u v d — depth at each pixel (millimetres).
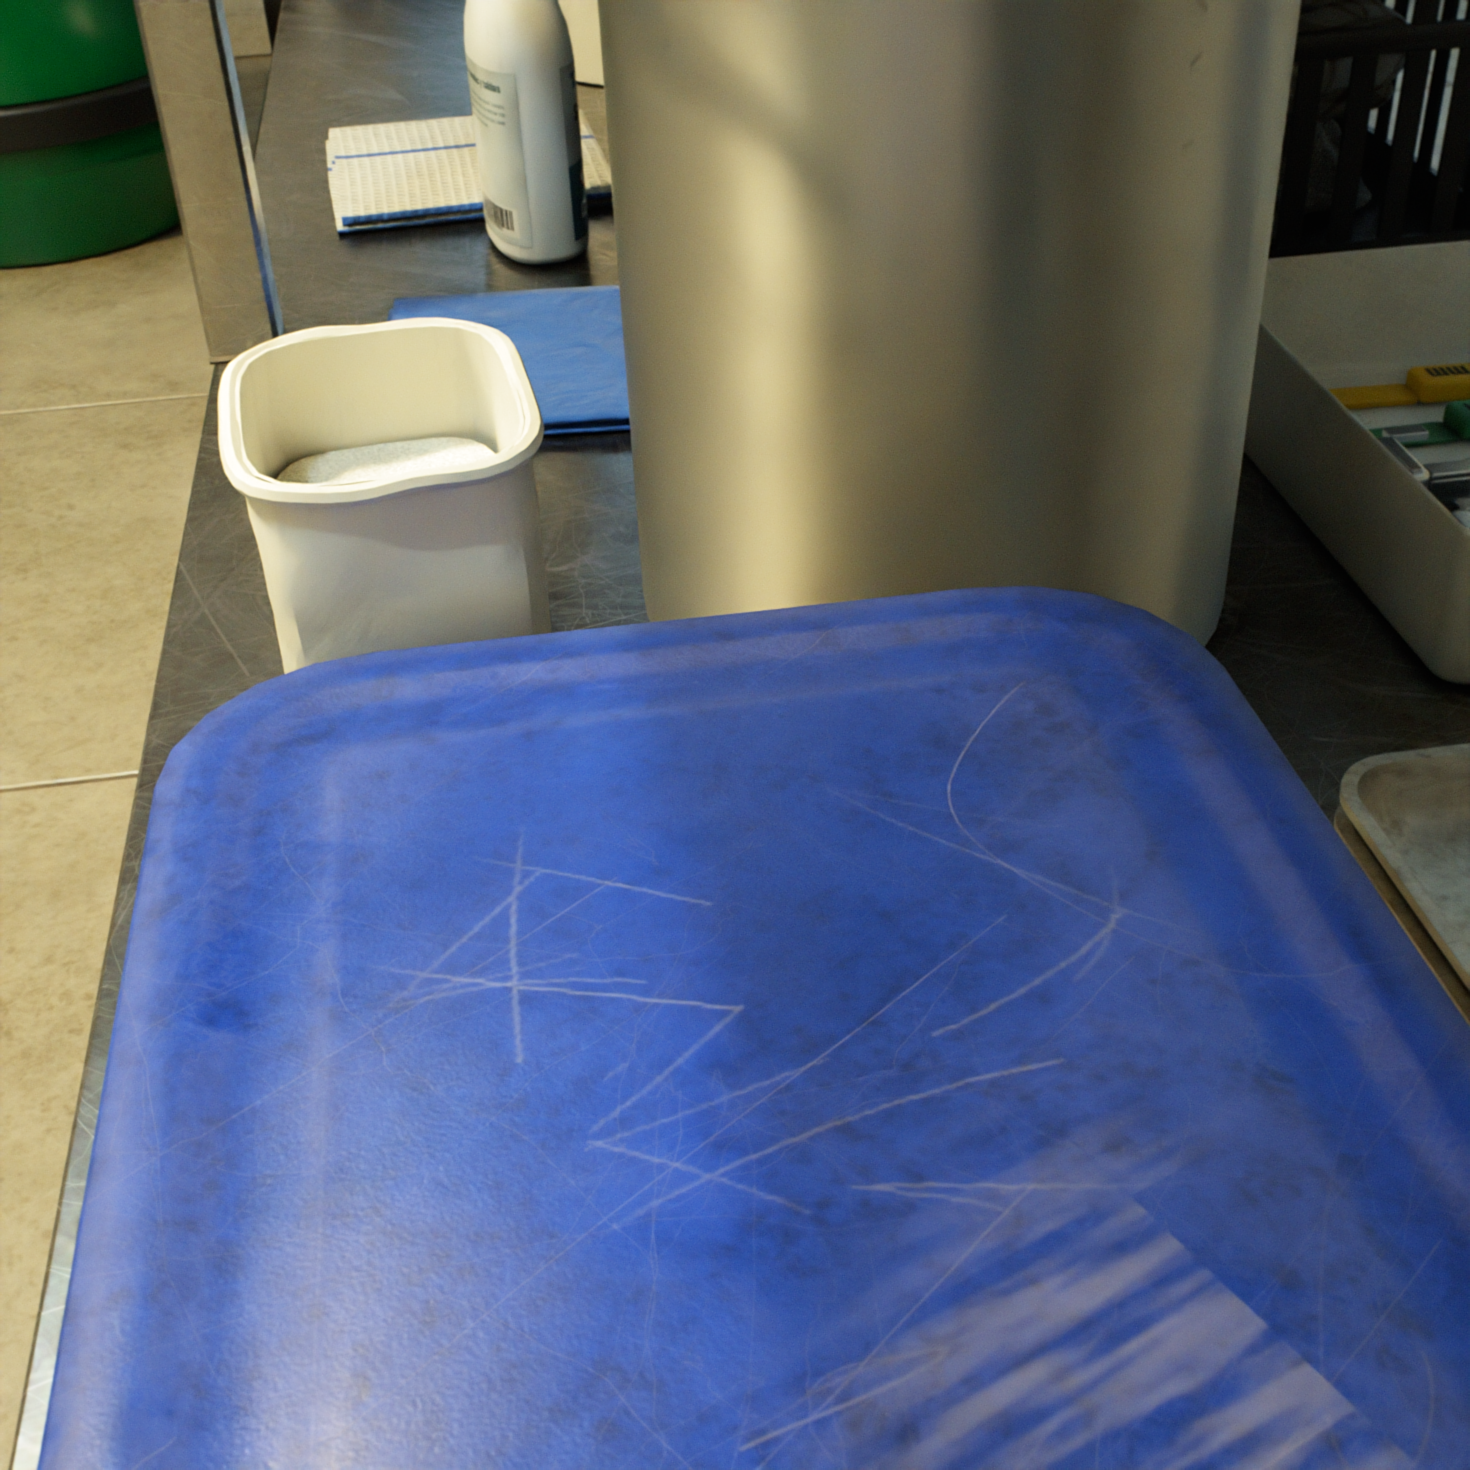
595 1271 332
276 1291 332
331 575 507
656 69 635
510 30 1104
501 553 517
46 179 1661
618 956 400
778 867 423
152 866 430
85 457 1392
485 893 419
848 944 401
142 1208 346
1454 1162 346
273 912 418
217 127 1004
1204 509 725
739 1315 323
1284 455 885
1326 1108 359
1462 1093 359
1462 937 593
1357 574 823
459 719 478
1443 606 749
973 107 591
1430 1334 316
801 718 472
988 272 622
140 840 709
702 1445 303
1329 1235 333
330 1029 385
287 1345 322
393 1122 363
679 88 629
